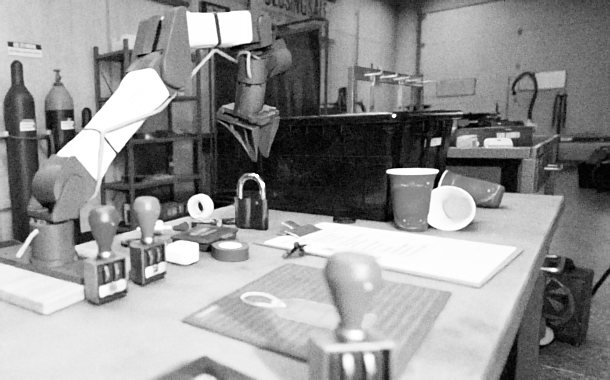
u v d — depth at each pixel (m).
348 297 0.303
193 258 0.687
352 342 0.311
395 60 9.582
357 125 0.899
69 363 0.410
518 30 8.093
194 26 0.752
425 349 0.406
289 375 0.374
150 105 0.709
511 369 1.283
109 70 4.097
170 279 0.625
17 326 0.494
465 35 8.643
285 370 0.382
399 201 0.831
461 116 1.100
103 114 0.679
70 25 3.772
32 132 3.279
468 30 8.601
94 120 0.684
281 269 0.634
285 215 1.024
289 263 0.659
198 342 0.439
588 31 7.478
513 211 0.961
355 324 0.310
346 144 0.923
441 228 0.832
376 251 0.696
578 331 1.859
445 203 0.917
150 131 4.529
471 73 8.650
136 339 0.451
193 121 4.990
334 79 7.511
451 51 8.832
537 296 1.124
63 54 3.743
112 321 0.496
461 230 0.821
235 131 0.950
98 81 3.943
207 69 5.105
